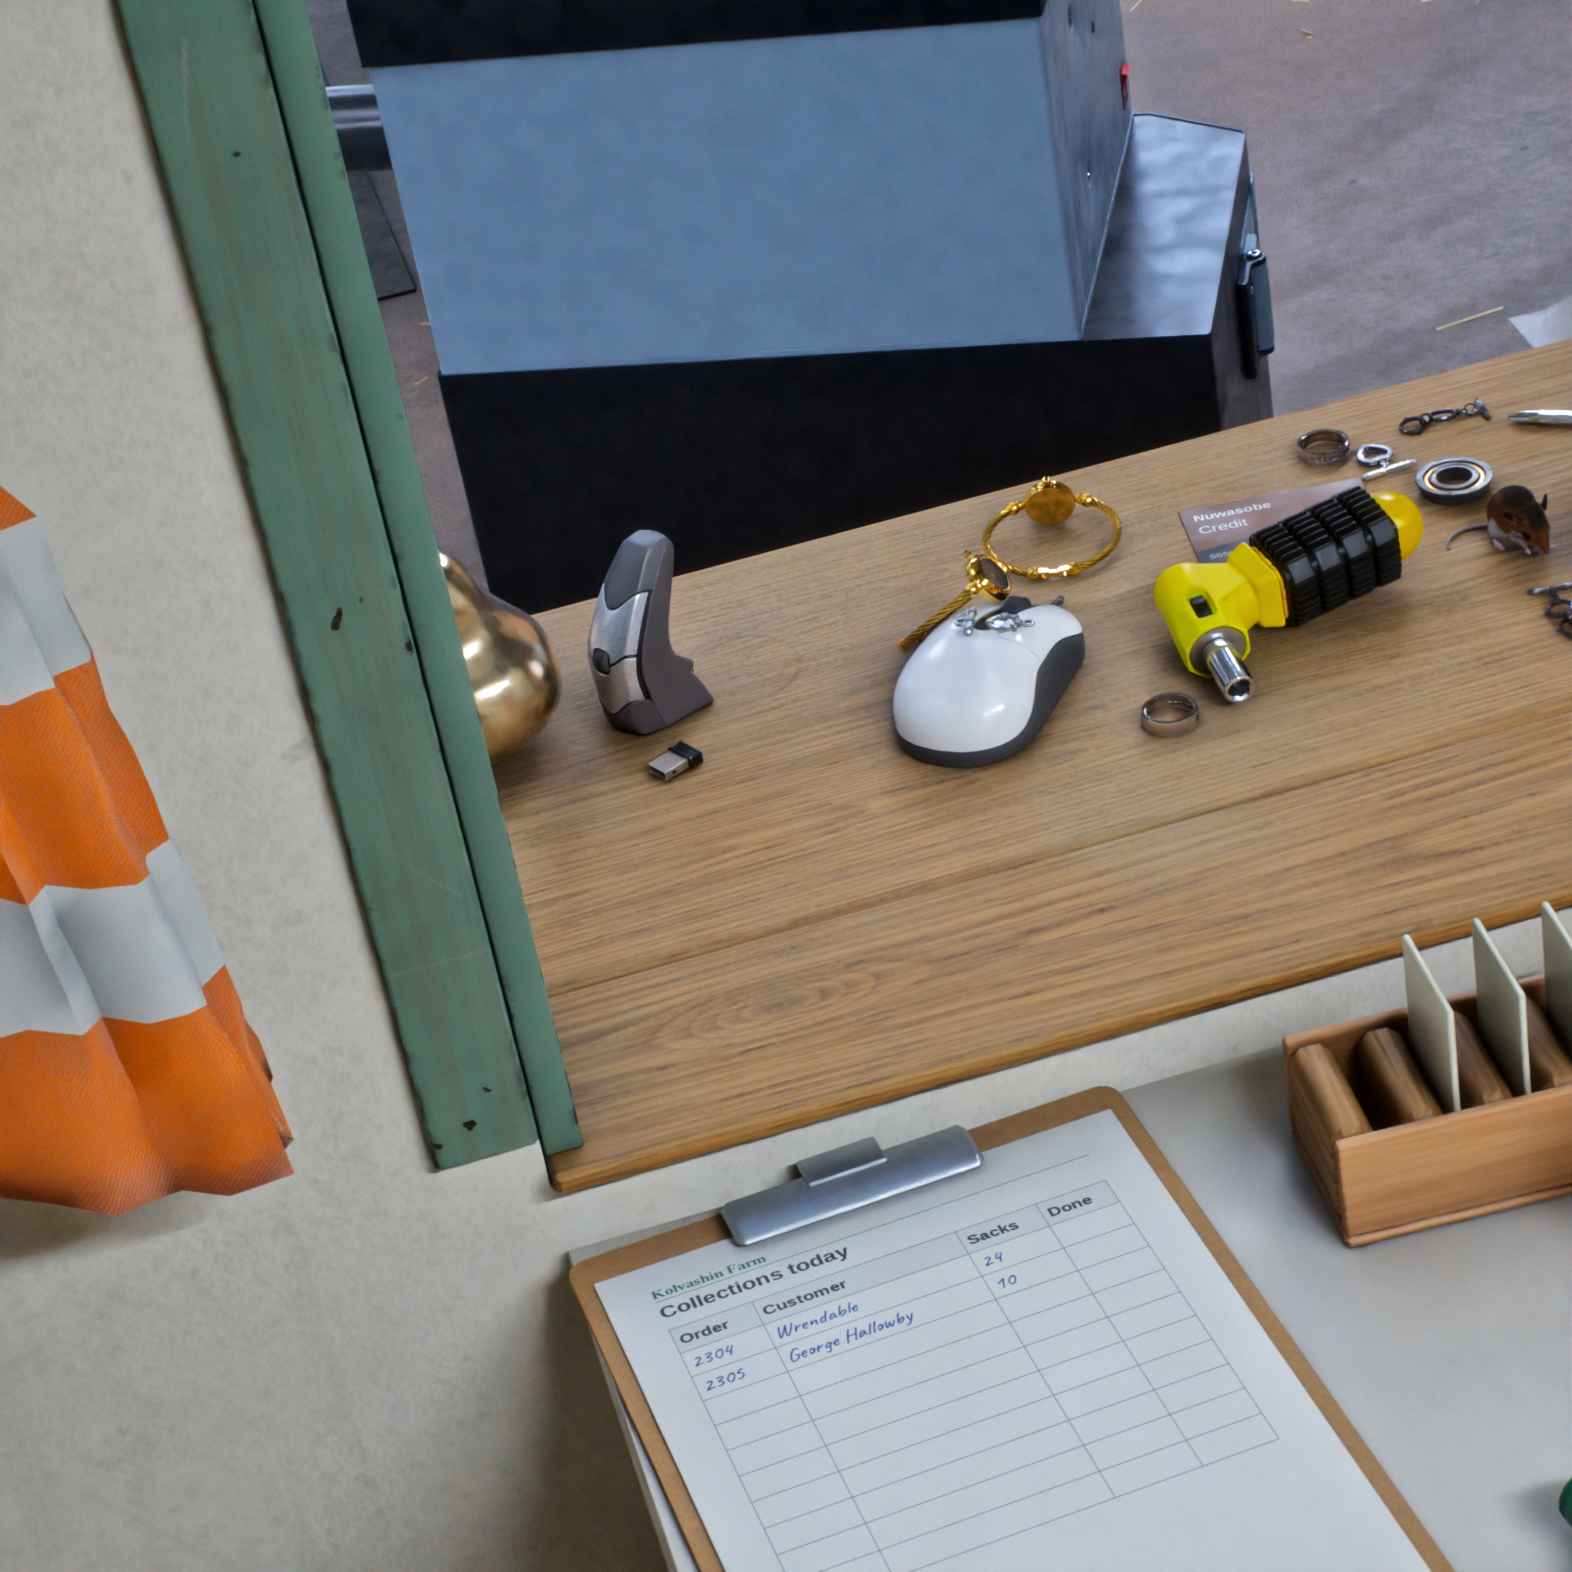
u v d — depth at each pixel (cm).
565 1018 147.2
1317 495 171.3
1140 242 297.7
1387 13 449.3
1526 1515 123.2
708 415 295.1
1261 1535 123.7
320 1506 146.1
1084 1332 133.1
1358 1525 123.4
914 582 170.6
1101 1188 139.5
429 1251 140.9
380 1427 144.8
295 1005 133.6
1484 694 155.9
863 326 288.3
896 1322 135.1
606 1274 140.0
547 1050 137.5
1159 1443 128.0
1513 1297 131.8
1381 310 387.2
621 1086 143.0
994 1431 129.7
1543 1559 121.5
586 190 285.7
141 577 123.2
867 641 167.0
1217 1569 122.8
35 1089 122.9
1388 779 151.9
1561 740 152.3
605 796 159.9
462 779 130.5
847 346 289.6
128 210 116.5
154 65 113.6
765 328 290.0
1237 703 158.3
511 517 304.2
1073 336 285.5
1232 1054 145.8
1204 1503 125.3
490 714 158.6
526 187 286.5
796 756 160.2
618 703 162.2
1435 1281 133.1
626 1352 136.0
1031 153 277.2
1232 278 298.3
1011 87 274.3
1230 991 142.5
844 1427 131.0
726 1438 131.5
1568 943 133.5
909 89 275.9
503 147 284.8
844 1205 140.2
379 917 131.7
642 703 162.2
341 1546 147.4
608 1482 149.2
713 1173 142.4
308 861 130.6
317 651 125.5
